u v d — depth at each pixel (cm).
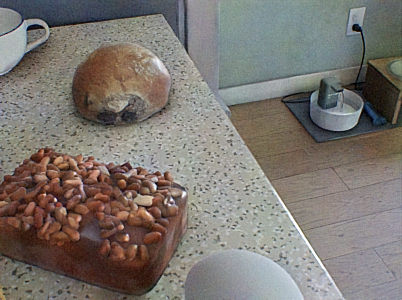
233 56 213.7
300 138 207.0
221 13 201.2
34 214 37.6
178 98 57.5
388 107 213.3
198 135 52.0
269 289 29.9
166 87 54.2
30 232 37.1
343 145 203.4
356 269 155.4
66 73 61.9
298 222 170.7
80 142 51.2
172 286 37.5
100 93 51.0
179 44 67.8
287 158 197.1
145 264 35.4
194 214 43.3
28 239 37.3
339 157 197.5
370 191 182.4
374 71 219.0
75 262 36.8
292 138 207.0
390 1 221.5
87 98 51.9
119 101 51.3
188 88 59.1
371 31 227.4
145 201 38.0
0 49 57.6
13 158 49.2
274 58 220.3
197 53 84.4
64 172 40.1
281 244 40.7
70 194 38.2
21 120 54.2
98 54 52.9
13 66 61.0
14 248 38.6
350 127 210.1
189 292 31.8
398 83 207.4
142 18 74.3
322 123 209.9
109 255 35.1
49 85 59.7
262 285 30.0
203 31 82.5
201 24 81.7
